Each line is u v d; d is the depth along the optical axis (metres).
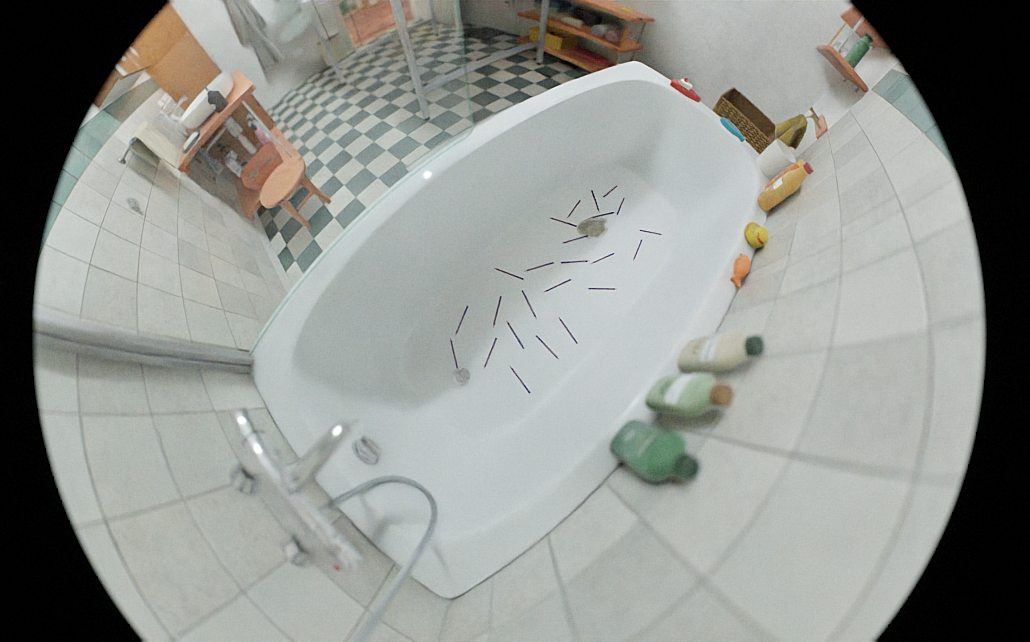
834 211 0.228
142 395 0.138
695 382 0.332
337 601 0.227
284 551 0.229
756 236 0.464
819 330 0.200
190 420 0.225
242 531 0.193
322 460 0.287
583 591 0.236
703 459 0.275
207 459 0.218
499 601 0.314
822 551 0.057
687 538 0.197
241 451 0.302
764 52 0.418
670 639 0.102
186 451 0.185
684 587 0.146
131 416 0.101
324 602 0.208
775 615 0.050
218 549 0.133
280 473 0.248
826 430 0.127
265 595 0.140
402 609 0.300
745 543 0.133
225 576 0.111
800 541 0.083
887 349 0.079
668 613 0.132
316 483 0.429
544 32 1.039
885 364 0.078
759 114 0.769
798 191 0.401
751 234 0.482
